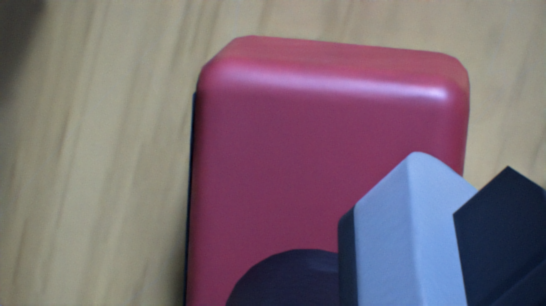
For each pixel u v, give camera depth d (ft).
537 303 0.229
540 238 0.242
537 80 0.415
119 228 0.450
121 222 0.449
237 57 0.371
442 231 0.265
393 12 0.416
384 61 0.376
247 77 0.366
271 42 0.394
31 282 0.461
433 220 0.266
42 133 0.446
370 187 0.367
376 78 0.363
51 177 0.449
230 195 0.374
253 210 0.374
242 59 0.370
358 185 0.367
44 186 0.450
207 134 0.372
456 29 0.415
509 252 0.248
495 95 0.418
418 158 0.284
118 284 0.456
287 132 0.367
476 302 0.246
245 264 0.379
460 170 0.368
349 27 0.420
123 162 0.444
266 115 0.366
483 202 0.268
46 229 0.455
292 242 0.375
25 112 0.445
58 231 0.454
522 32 0.412
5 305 0.465
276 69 0.367
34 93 0.442
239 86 0.366
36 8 0.434
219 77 0.367
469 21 0.413
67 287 0.459
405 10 0.416
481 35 0.414
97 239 0.452
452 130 0.361
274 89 0.365
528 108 0.418
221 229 0.377
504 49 0.414
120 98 0.438
